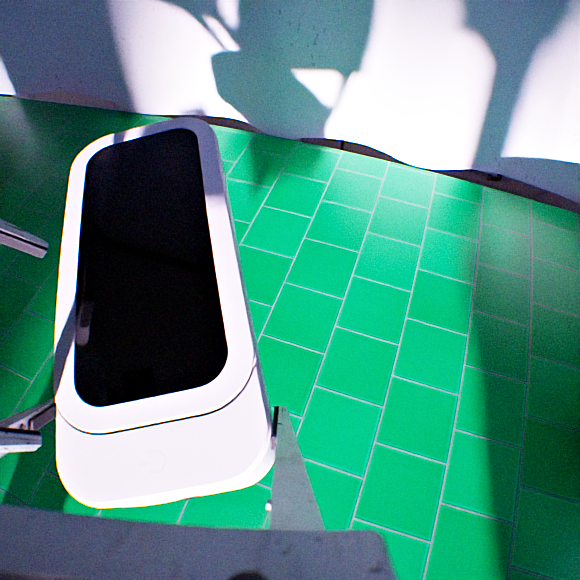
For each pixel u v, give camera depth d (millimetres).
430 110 386
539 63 331
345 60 391
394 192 422
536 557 234
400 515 254
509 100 367
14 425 139
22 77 549
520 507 252
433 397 299
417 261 371
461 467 270
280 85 422
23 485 264
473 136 406
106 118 516
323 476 270
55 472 270
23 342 329
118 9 402
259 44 393
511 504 254
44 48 512
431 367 313
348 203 413
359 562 54
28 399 300
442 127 398
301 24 364
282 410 172
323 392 304
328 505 259
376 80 397
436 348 322
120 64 465
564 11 291
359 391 304
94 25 440
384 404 298
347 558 55
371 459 275
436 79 359
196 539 59
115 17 411
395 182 431
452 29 318
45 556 52
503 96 365
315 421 292
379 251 378
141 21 411
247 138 477
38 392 304
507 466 268
